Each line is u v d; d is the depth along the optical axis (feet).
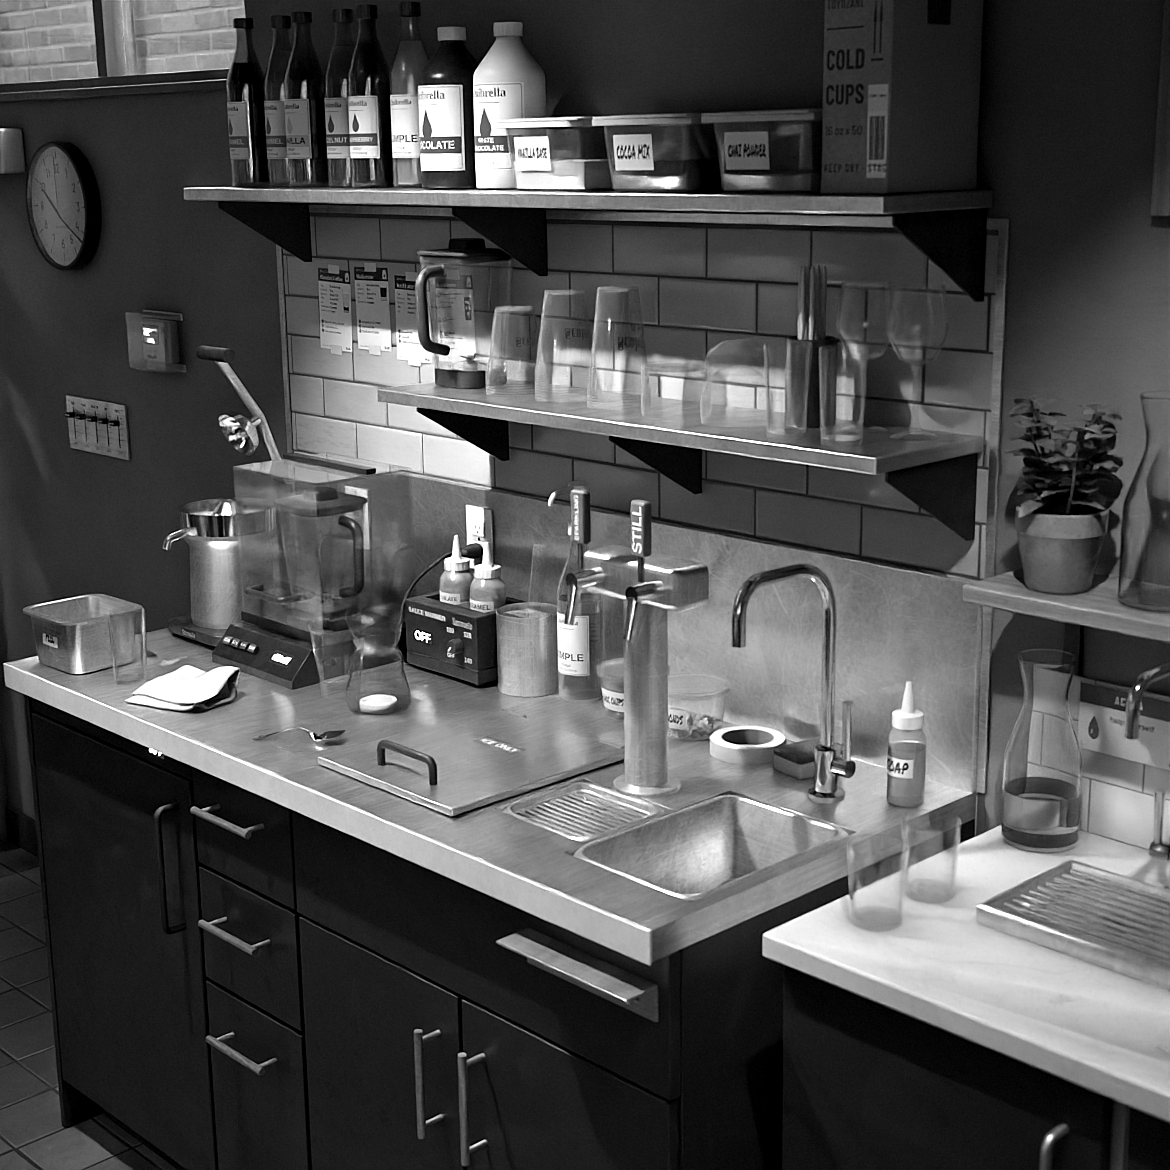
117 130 12.737
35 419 14.410
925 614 8.247
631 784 8.305
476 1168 8.140
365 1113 8.747
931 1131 6.520
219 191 10.555
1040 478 7.734
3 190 14.124
